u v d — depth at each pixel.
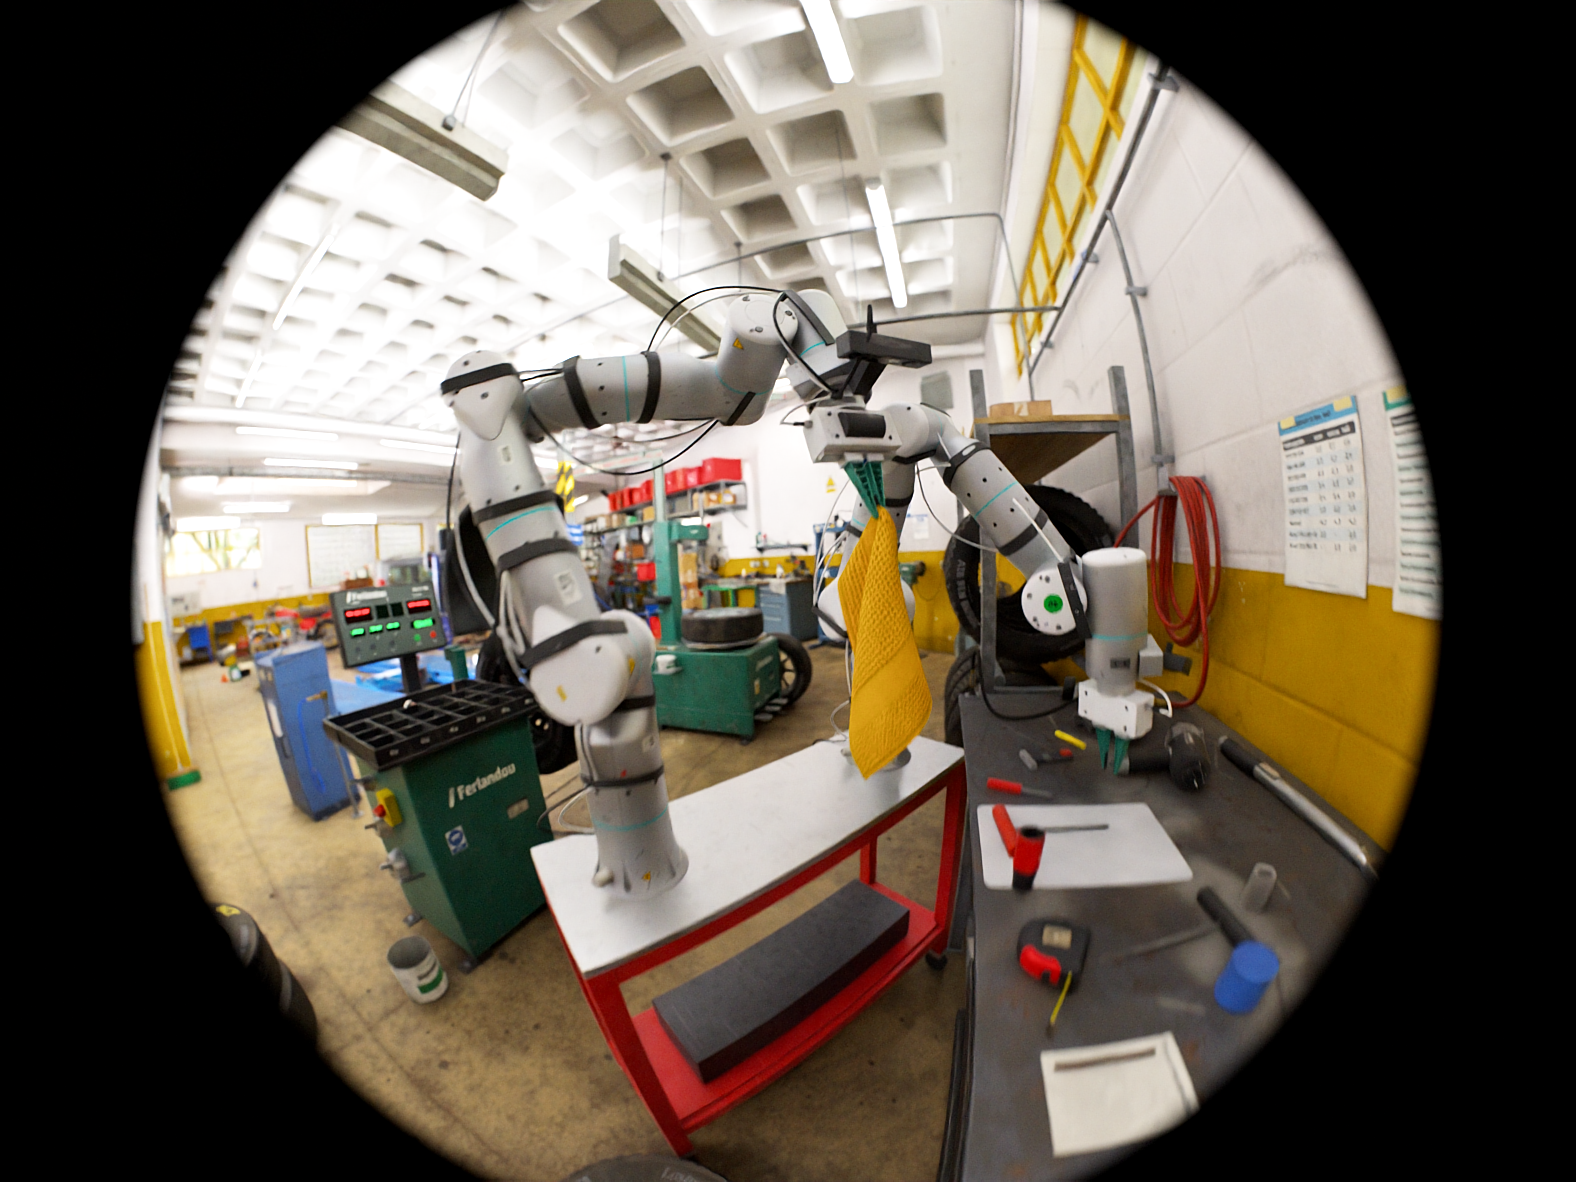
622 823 0.579
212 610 5.400
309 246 1.488
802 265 3.121
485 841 1.164
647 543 10.086
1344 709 0.372
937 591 5.028
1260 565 0.612
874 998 0.861
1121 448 1.015
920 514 5.160
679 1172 0.443
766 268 3.126
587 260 2.661
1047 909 0.386
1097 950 0.312
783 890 0.641
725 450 7.679
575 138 1.658
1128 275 0.884
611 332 3.853
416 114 0.603
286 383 2.835
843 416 0.541
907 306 3.704
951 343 4.470
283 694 1.510
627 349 4.342
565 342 3.886
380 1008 0.730
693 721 3.116
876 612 0.540
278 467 3.860
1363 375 0.281
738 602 7.871
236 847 1.120
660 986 1.069
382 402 4.307
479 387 0.451
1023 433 1.112
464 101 1.050
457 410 0.445
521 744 1.359
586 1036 0.854
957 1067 0.387
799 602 6.138
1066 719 0.888
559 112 1.331
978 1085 0.211
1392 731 0.266
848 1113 0.658
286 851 1.261
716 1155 0.551
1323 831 0.311
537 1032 0.833
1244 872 0.330
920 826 1.882
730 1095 0.601
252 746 2.219
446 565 1.627
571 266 2.689
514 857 1.261
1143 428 1.087
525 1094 0.629
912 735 0.529
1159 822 0.478
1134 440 1.163
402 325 2.783
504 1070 0.682
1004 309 1.586
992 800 0.626
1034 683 1.658
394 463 5.459
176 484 2.990
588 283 3.181
